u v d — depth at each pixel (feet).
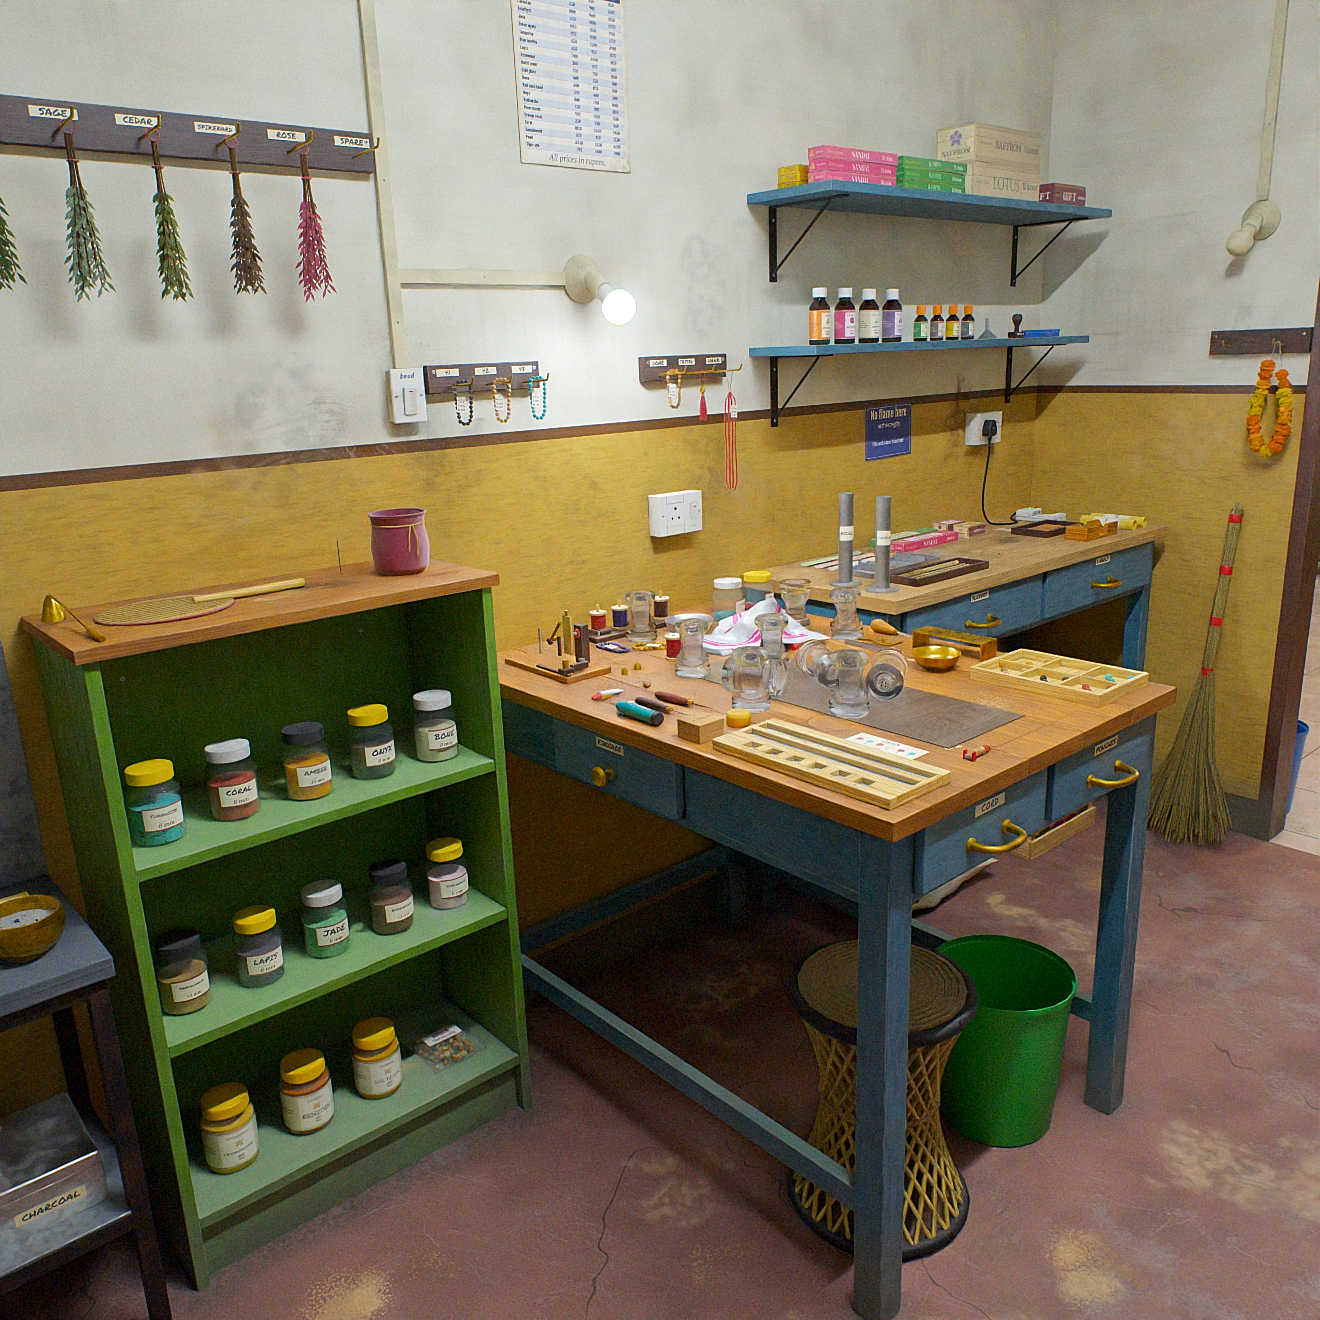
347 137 5.820
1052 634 11.149
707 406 7.931
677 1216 5.879
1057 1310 5.227
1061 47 9.889
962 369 9.879
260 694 6.082
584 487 7.335
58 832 5.550
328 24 5.710
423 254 6.285
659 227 7.358
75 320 5.192
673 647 6.736
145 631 4.862
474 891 6.595
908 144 8.855
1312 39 8.446
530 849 7.587
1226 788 10.128
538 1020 7.659
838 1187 5.217
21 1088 5.654
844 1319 5.221
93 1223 4.972
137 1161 5.008
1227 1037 7.199
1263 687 9.698
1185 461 9.808
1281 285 8.948
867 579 8.089
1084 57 9.755
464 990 7.035
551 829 7.679
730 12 7.427
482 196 6.463
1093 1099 6.570
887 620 7.508
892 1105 4.864
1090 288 10.136
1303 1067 6.880
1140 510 10.206
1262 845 9.860
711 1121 6.593
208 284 5.552
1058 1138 6.348
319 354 5.991
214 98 5.416
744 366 8.101
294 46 5.619
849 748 5.053
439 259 6.355
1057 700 5.756
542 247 6.792
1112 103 9.655
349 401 6.151
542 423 7.024
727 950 8.462
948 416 9.867
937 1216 5.620
